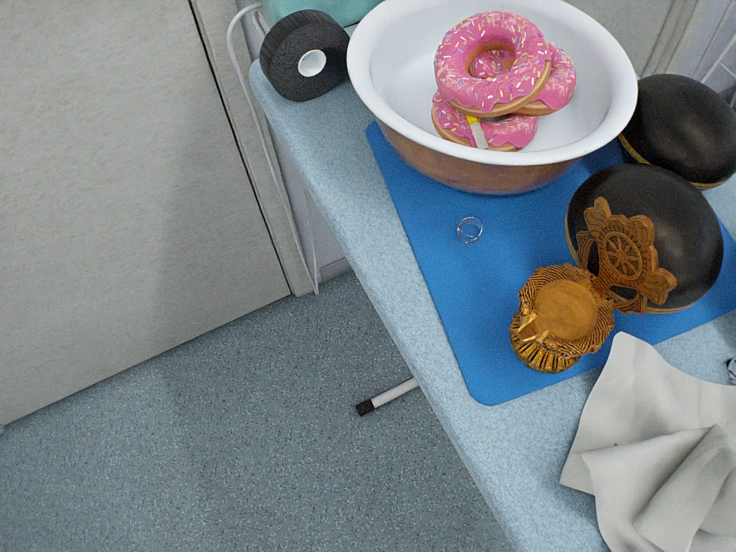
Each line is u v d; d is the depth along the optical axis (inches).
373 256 15.30
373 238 15.62
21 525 41.38
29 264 32.20
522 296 12.21
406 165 16.92
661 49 50.67
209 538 41.51
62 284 35.48
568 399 12.91
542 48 13.88
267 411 47.42
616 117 13.78
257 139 33.34
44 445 45.59
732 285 14.27
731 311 13.94
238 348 50.73
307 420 46.91
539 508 11.56
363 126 18.05
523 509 11.57
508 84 13.91
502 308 14.20
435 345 13.83
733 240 15.11
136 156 30.19
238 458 45.19
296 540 41.45
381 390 48.20
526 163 12.93
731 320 13.79
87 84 24.65
